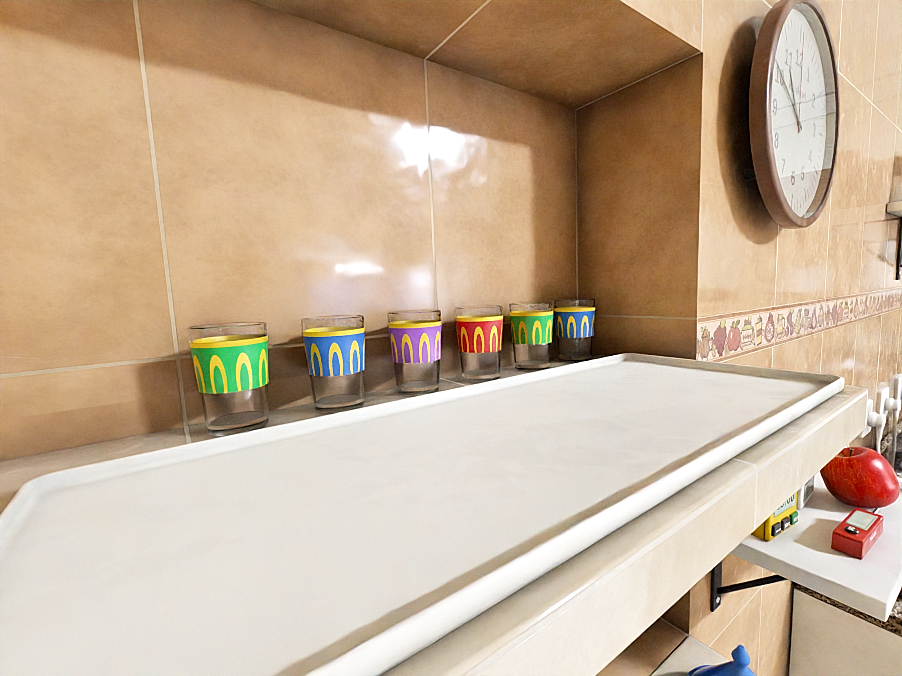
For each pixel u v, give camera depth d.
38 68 0.279
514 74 0.486
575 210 0.605
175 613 0.133
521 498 0.196
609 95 0.550
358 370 0.362
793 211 0.533
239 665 0.113
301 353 0.392
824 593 0.432
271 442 0.286
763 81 0.462
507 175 0.525
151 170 0.318
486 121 0.500
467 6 0.366
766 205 0.522
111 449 0.293
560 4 0.368
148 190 0.318
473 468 0.231
